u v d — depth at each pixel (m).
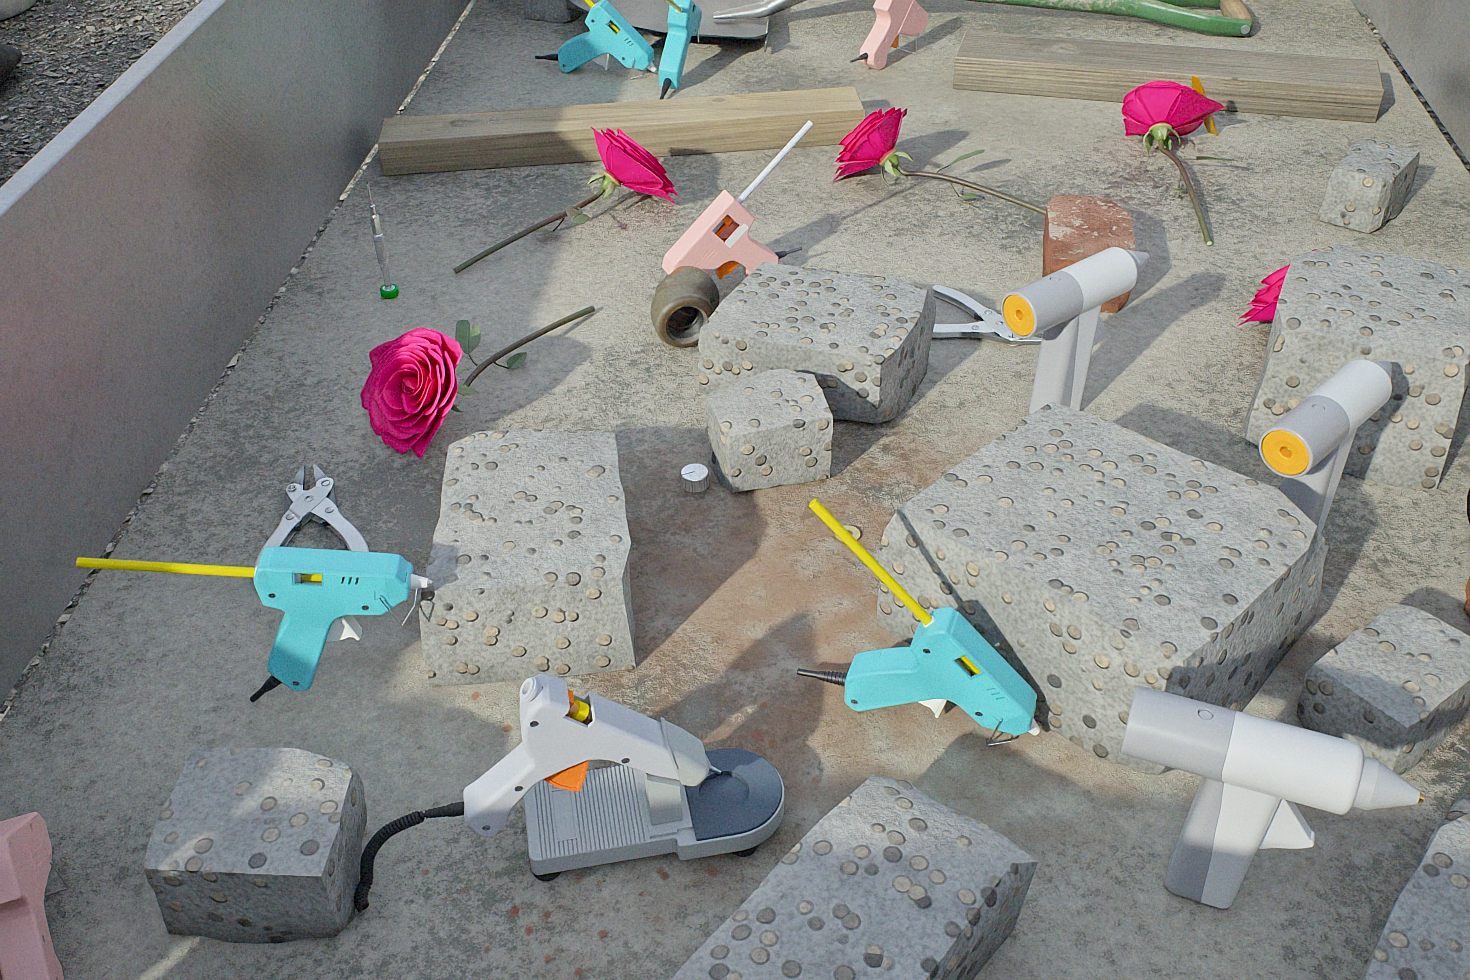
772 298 1.378
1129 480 1.082
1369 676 1.008
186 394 1.377
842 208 1.703
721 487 1.289
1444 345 1.192
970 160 1.793
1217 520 1.038
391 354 1.342
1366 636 1.038
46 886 0.970
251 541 1.250
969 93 1.954
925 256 1.606
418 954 0.919
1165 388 1.389
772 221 1.683
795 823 0.992
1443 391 1.199
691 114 1.816
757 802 0.971
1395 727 0.978
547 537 1.092
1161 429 1.337
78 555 1.197
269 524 1.268
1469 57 1.745
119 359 1.251
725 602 1.168
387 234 1.687
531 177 1.794
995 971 0.897
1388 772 0.825
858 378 1.317
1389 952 0.836
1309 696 1.028
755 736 1.054
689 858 0.957
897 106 1.928
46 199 1.131
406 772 1.039
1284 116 1.865
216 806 0.924
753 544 1.226
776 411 1.249
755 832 0.956
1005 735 1.049
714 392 1.278
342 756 1.053
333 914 0.901
